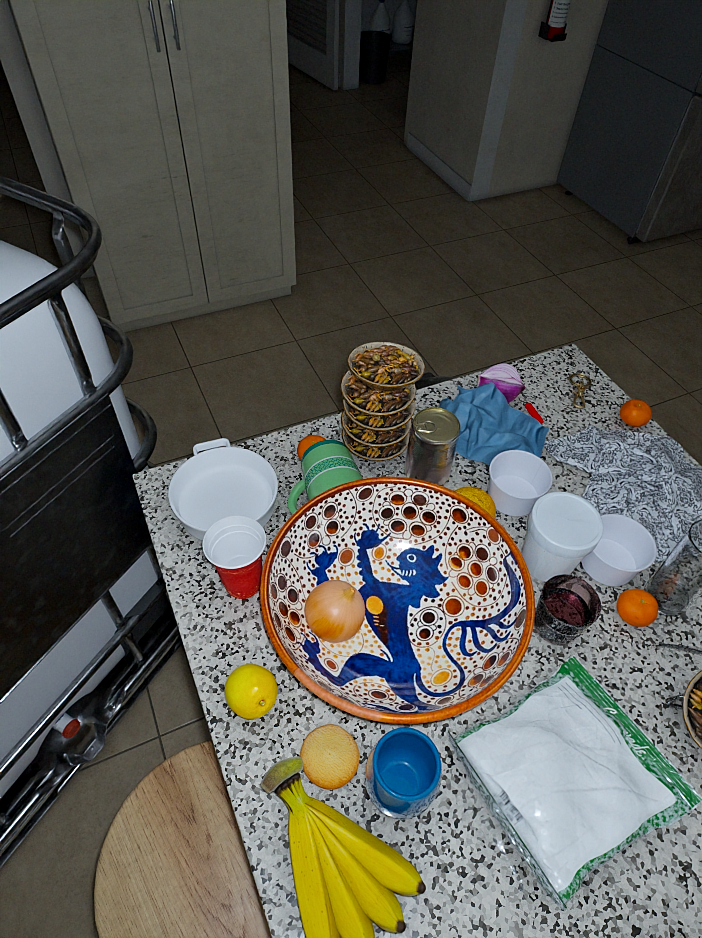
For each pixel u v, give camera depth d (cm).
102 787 152.5
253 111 215.4
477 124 323.6
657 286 304.2
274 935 62.0
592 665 81.6
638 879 66.5
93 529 116.5
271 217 247.0
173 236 235.4
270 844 67.0
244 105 212.8
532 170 354.1
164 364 252.1
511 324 279.4
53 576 111.9
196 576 87.4
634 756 71.0
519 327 278.3
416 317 279.7
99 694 157.1
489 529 81.6
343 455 92.6
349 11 413.8
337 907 60.3
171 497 90.6
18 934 133.6
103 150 204.2
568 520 83.7
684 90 273.4
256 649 81.0
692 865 67.5
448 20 319.7
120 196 216.9
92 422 104.4
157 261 239.8
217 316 273.8
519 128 330.3
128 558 130.8
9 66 221.1
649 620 83.3
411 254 312.9
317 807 65.7
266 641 81.7
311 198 345.1
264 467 96.1
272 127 222.1
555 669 81.0
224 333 266.5
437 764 64.2
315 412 238.4
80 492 109.0
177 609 84.1
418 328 274.6
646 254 322.8
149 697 166.9
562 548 80.9
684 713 74.5
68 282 89.5
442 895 64.8
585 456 104.4
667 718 77.6
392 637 81.1
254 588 84.2
